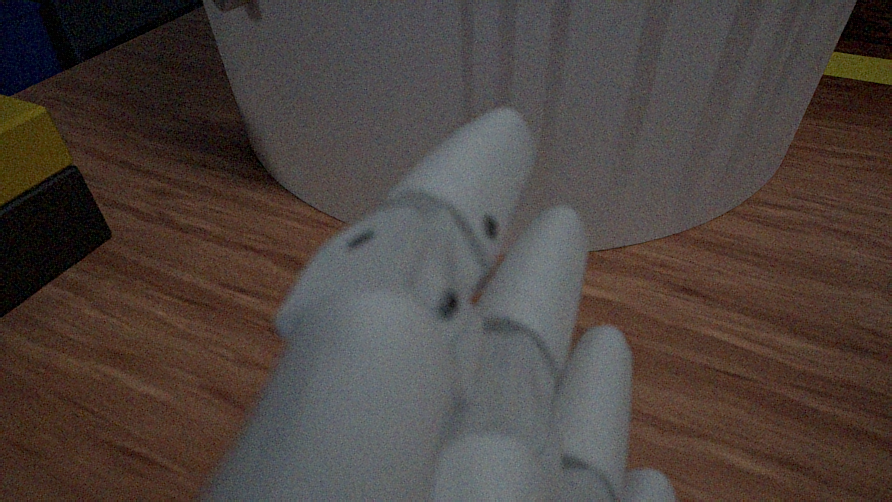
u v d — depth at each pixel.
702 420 0.162
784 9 0.169
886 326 0.186
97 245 0.220
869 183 0.242
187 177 0.254
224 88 0.315
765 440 0.158
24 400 0.171
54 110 0.300
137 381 0.175
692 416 0.163
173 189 0.247
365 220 0.060
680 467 0.152
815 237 0.218
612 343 0.095
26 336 0.189
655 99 0.174
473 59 0.164
